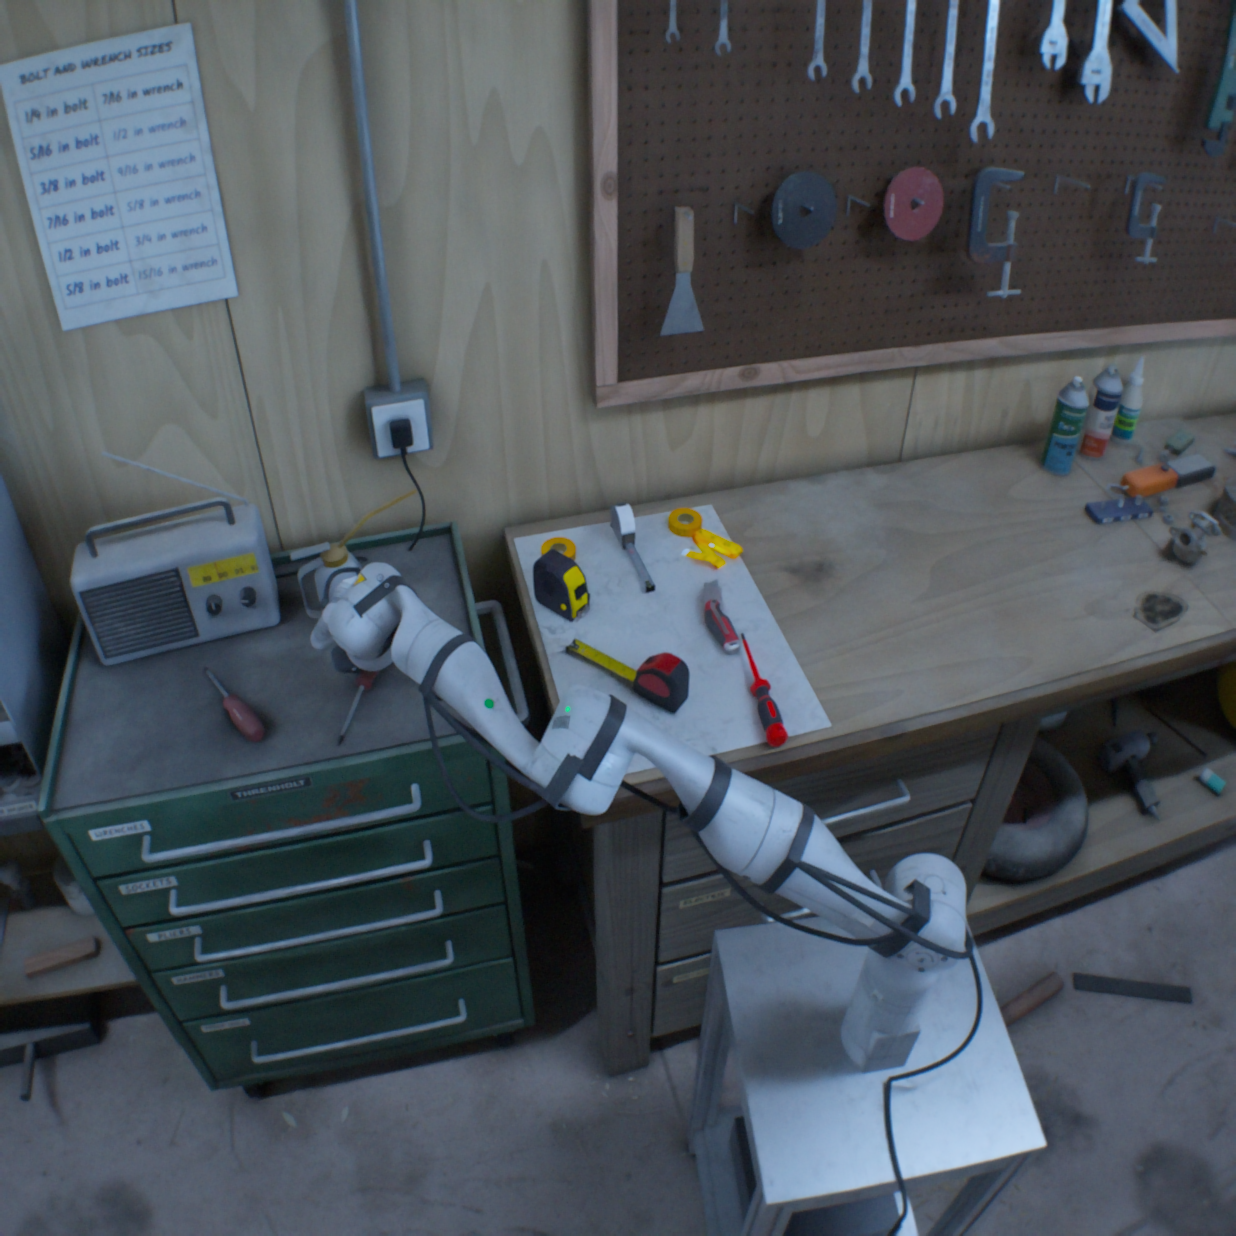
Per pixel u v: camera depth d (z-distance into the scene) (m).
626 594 1.607
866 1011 1.126
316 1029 1.687
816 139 1.448
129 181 1.236
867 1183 1.076
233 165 1.272
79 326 1.333
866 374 1.772
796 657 1.499
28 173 1.182
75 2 1.077
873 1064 1.167
